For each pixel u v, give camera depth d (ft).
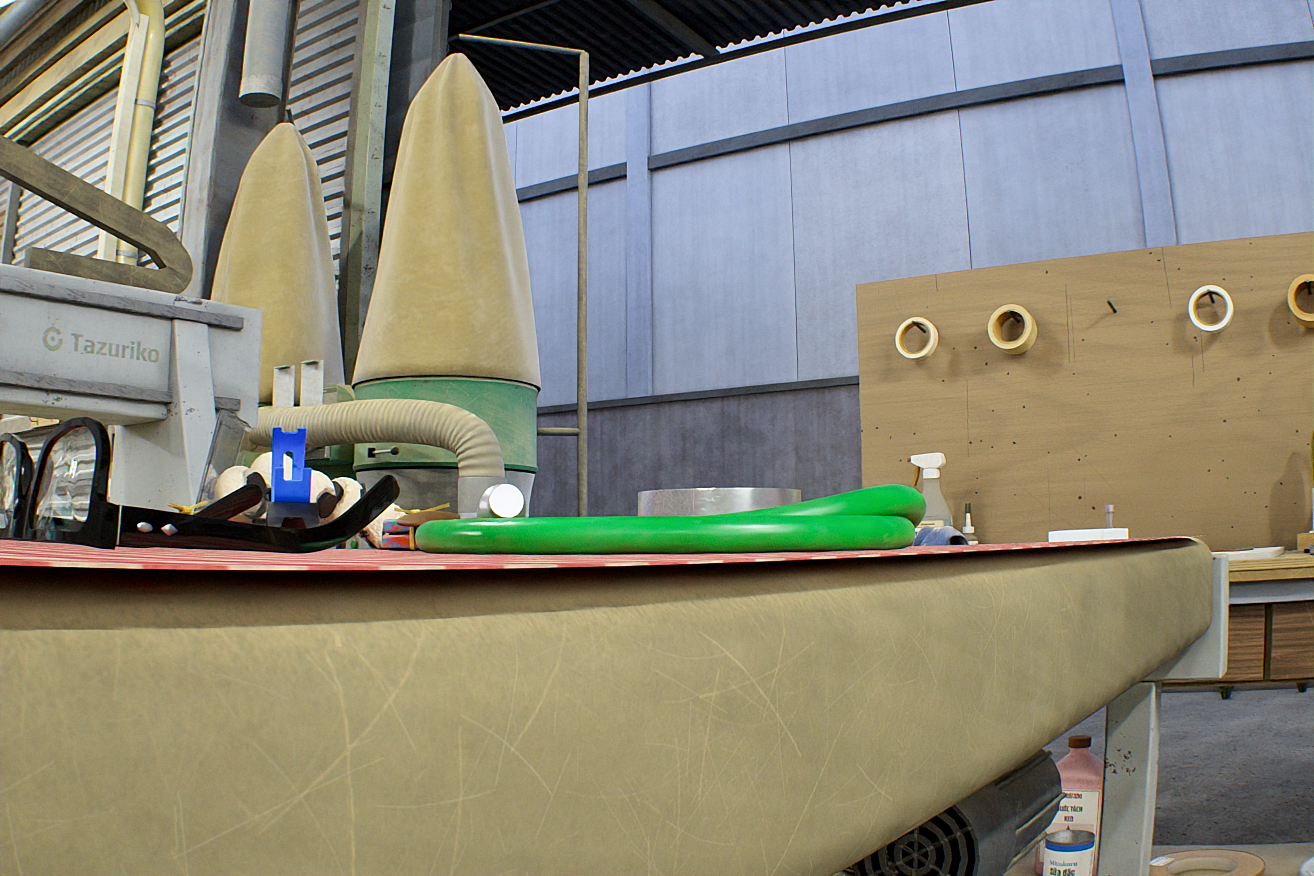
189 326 6.651
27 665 0.411
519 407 9.484
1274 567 5.559
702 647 0.811
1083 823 6.815
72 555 0.607
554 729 0.669
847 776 0.986
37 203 19.855
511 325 9.481
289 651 0.531
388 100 14.197
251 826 0.484
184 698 0.468
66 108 19.147
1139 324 7.934
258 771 0.492
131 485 6.733
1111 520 6.650
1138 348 7.928
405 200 9.483
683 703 0.781
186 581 0.529
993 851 2.599
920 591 1.176
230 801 0.477
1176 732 15.011
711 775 0.804
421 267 9.318
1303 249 7.195
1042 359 8.366
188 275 7.059
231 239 11.080
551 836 0.657
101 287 6.165
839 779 0.972
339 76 14.147
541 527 1.485
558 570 0.791
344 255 13.267
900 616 1.105
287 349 10.780
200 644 0.491
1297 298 7.212
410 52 14.054
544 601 0.714
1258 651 5.711
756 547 1.471
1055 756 14.244
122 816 0.428
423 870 0.570
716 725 0.814
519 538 1.496
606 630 0.736
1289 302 7.047
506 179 10.049
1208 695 18.174
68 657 0.430
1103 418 8.051
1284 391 7.240
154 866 0.437
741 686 0.845
